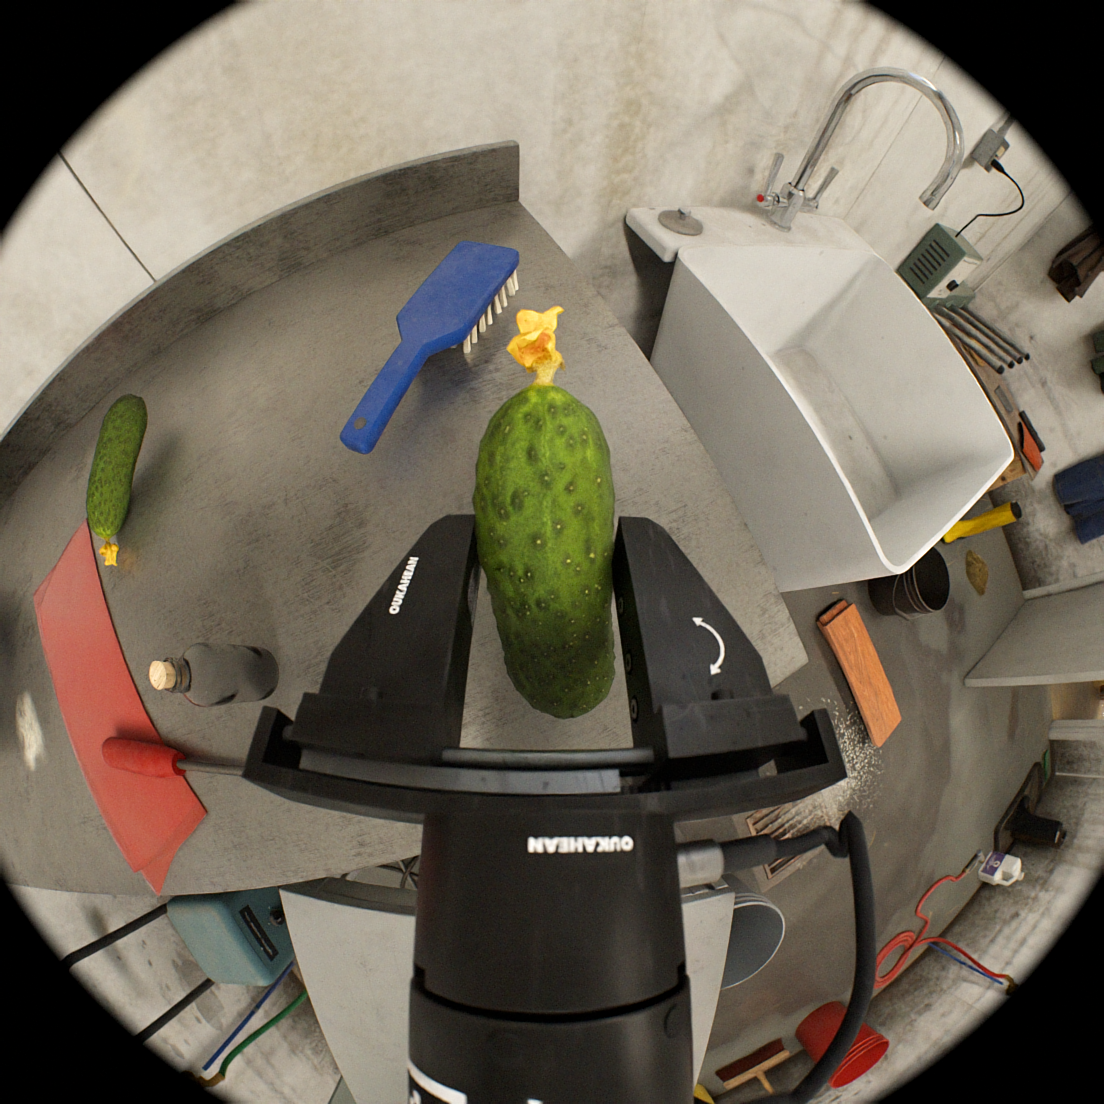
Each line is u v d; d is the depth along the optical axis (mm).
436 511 274
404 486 277
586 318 325
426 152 287
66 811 171
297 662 243
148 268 224
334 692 89
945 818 1009
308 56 128
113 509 231
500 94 244
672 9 153
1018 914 534
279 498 270
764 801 77
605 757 86
